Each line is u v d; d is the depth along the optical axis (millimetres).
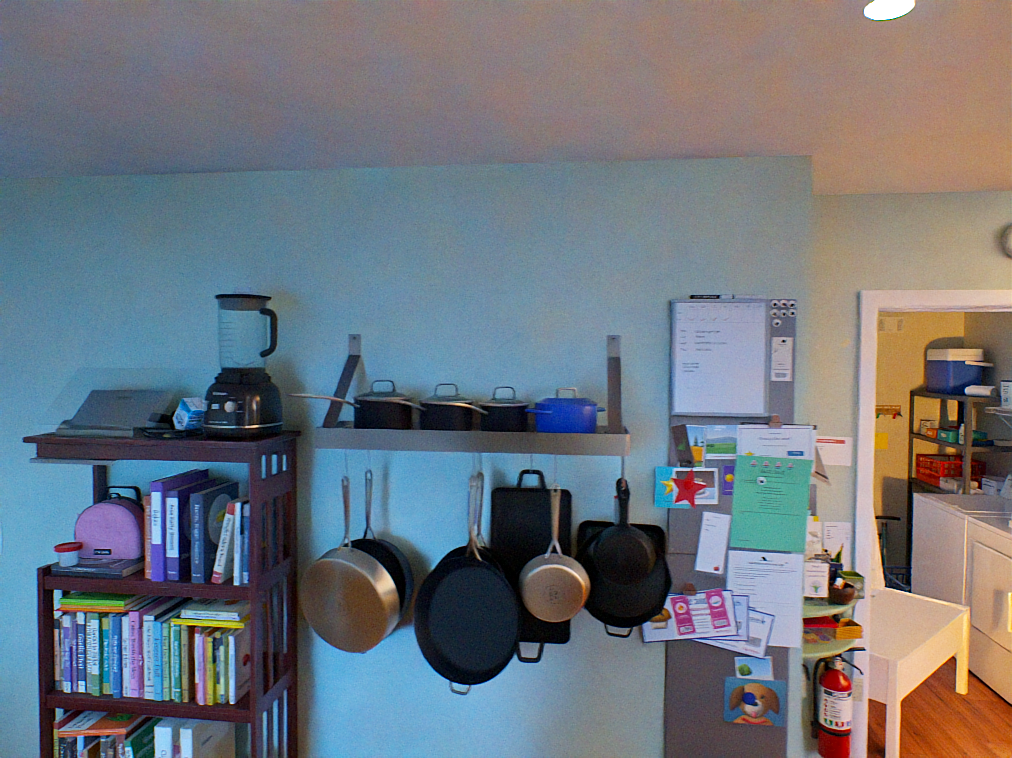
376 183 2217
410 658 2254
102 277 2348
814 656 2303
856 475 2557
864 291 2524
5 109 1707
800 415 2075
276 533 2211
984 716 3611
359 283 2235
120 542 2150
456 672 1984
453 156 2085
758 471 2080
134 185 2323
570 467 2167
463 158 2105
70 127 1840
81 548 2115
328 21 1244
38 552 2413
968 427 4790
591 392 2151
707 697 2125
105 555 2159
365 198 2223
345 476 2037
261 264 2275
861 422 2540
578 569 1953
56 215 2362
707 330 2078
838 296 2551
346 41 1323
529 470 2143
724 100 1615
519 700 2213
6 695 2448
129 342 2344
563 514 2156
